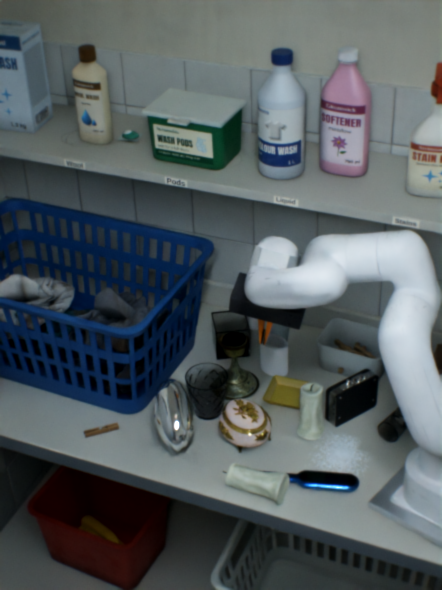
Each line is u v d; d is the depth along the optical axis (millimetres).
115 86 2204
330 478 1881
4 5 2213
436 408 1553
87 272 2334
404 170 1952
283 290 1592
